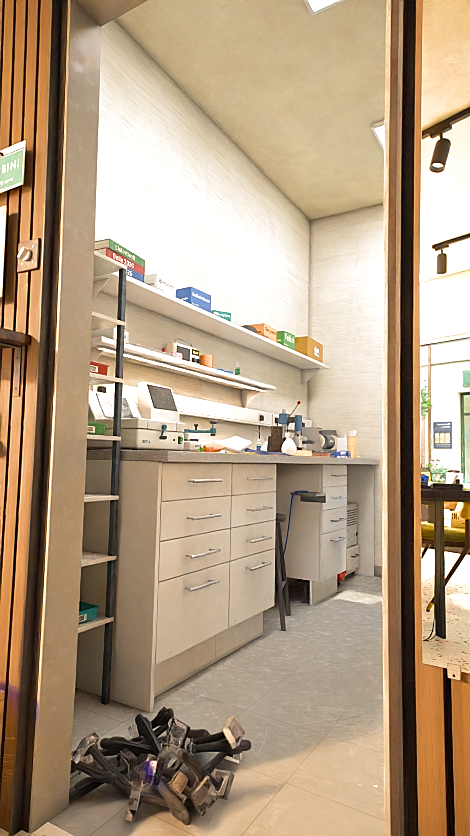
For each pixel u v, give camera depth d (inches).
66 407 54.04
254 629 103.71
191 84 119.49
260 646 99.58
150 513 75.69
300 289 176.16
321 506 128.76
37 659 51.33
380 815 53.49
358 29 103.96
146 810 53.35
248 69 114.64
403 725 32.83
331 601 132.65
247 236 145.92
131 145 106.16
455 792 31.01
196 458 80.86
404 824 32.30
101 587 79.44
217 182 133.25
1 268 55.06
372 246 172.09
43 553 52.06
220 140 134.85
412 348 34.83
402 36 35.92
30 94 56.37
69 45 55.63
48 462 52.69
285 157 146.65
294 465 133.16
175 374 116.85
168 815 52.67
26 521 51.94
